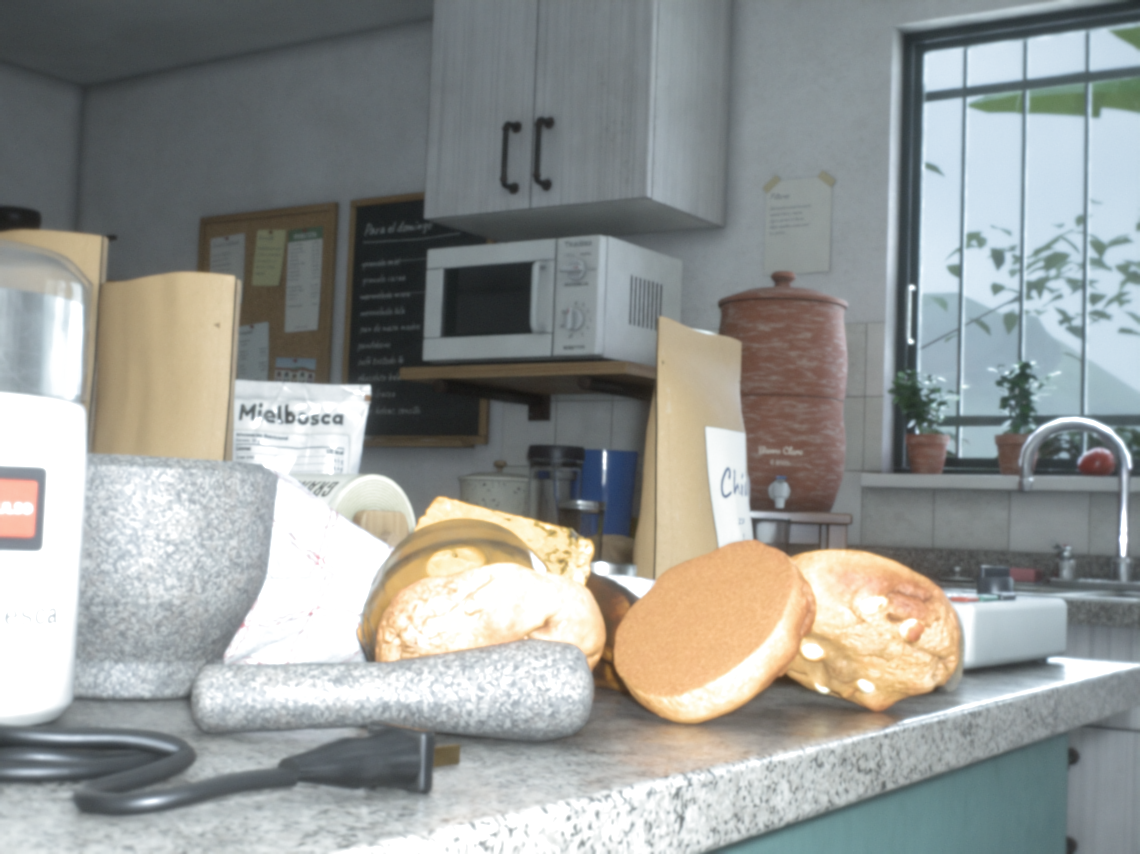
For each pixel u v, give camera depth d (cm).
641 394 315.3
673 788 50.9
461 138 327.1
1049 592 266.1
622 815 48.2
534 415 350.4
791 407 272.3
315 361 389.1
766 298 274.7
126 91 440.3
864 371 306.9
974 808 88.3
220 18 383.0
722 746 58.6
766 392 273.0
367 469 378.4
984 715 77.5
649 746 57.8
